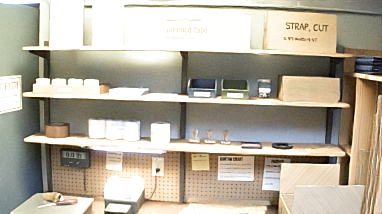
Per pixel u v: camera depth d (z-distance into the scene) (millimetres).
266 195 2295
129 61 2303
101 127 2188
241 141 2194
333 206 1635
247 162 2279
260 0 2203
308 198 1631
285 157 2259
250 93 2272
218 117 2303
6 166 2105
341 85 2224
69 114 2372
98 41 2040
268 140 2297
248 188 2298
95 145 2080
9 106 2120
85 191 2381
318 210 1642
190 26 1980
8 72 2096
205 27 1973
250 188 2297
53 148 2364
